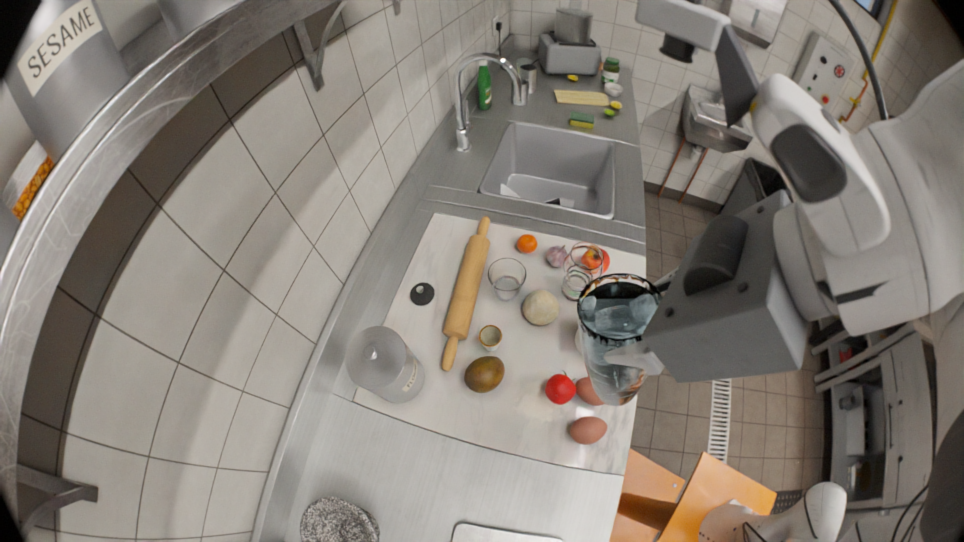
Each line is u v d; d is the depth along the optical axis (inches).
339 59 18.14
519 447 23.97
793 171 3.10
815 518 10.50
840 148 2.31
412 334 29.05
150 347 9.65
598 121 45.08
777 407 53.36
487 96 44.81
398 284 31.68
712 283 5.81
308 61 15.33
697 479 24.86
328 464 23.14
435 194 37.62
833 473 36.64
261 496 18.06
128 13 3.42
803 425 49.85
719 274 5.54
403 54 25.58
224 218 13.53
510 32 57.53
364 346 22.05
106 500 5.11
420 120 33.44
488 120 45.31
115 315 7.50
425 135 35.77
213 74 4.30
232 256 14.71
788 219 4.29
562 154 47.34
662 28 3.54
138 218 8.19
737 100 3.65
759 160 61.30
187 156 10.05
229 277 14.73
